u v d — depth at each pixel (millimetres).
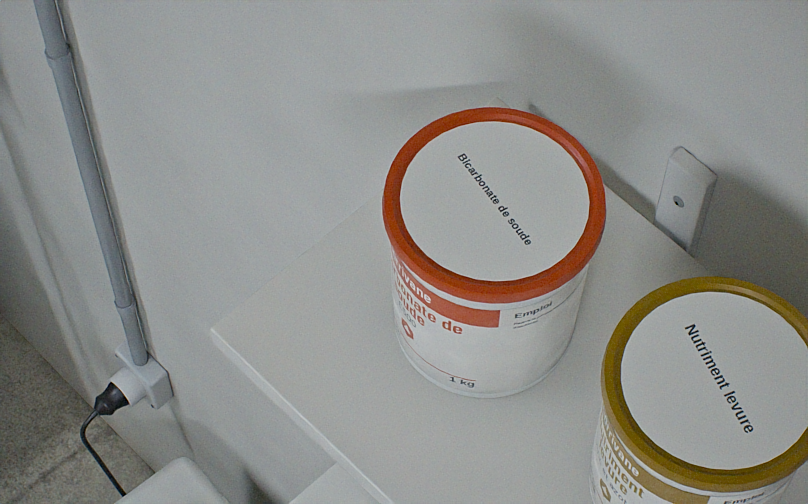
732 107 915
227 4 1337
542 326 902
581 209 877
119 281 2058
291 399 964
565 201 879
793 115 878
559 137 898
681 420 819
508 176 887
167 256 1909
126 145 1764
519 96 1083
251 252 1678
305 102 1344
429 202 879
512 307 871
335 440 952
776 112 887
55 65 1684
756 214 963
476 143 896
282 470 2129
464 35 1086
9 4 1762
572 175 887
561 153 894
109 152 1825
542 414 960
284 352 979
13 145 2115
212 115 1518
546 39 1014
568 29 989
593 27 968
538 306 878
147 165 1753
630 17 933
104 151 1837
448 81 1142
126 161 1799
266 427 2055
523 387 961
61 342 2662
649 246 1013
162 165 1716
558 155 893
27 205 2259
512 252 865
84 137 1802
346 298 996
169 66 1522
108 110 1735
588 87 1013
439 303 882
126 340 2269
